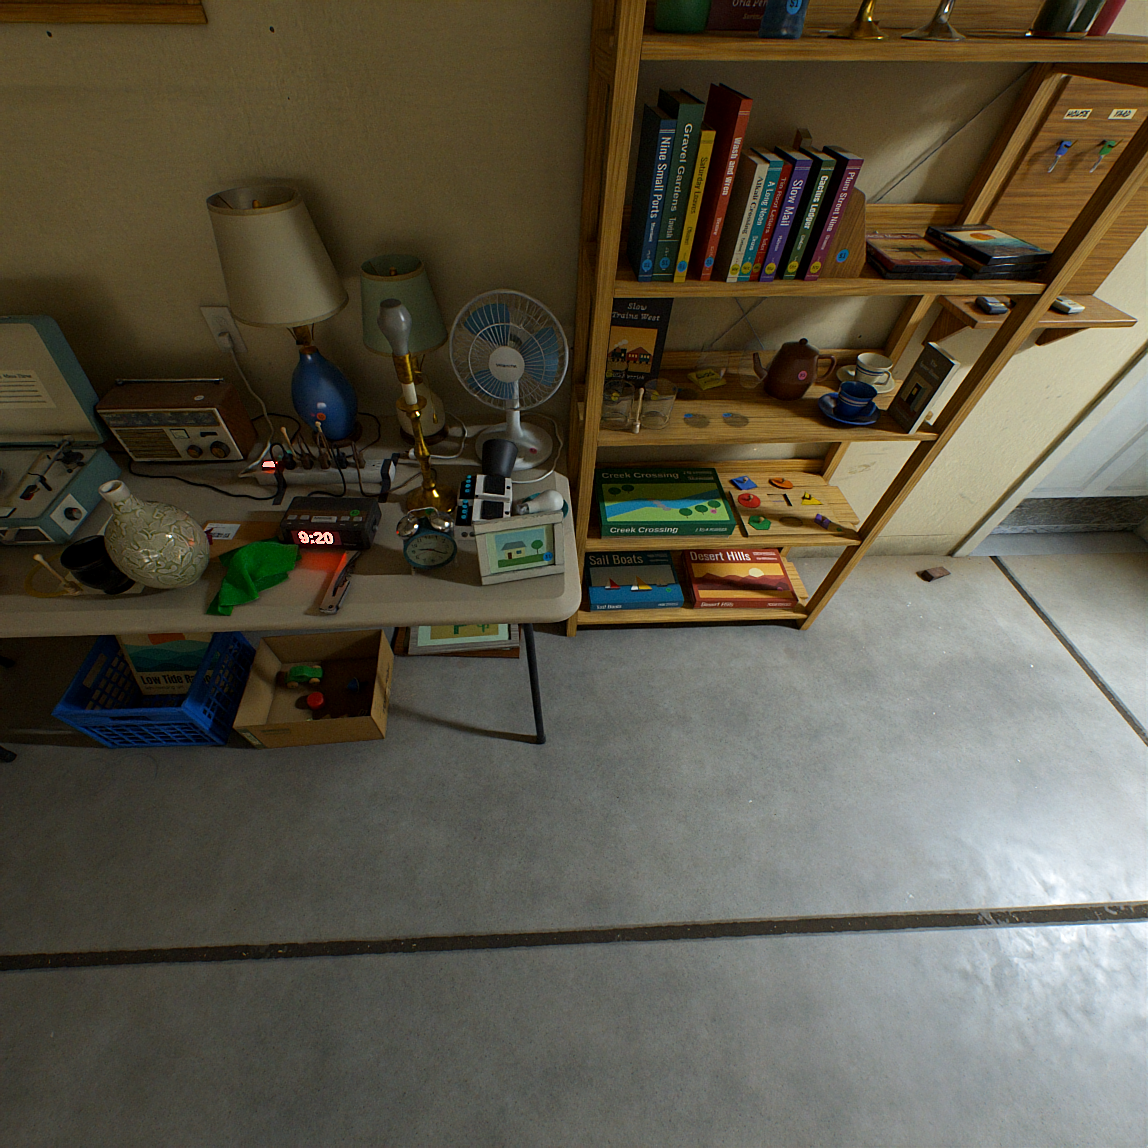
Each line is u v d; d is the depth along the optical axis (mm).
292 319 1032
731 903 1320
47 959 1242
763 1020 1171
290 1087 1096
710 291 949
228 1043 1141
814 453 1691
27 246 1153
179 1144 1042
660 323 1210
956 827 1441
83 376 1146
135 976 1216
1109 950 1260
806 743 1597
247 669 1728
